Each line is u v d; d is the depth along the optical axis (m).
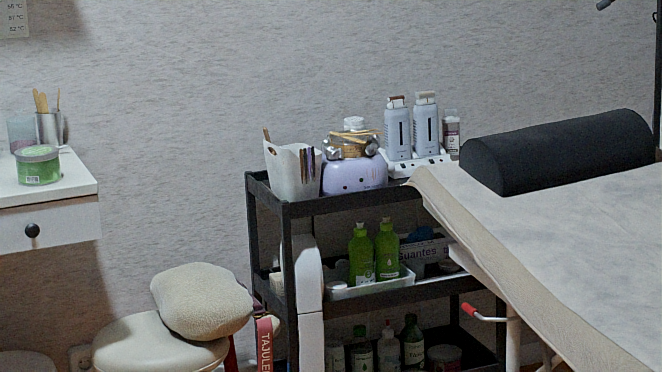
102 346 3.147
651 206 2.976
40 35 3.210
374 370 3.764
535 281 2.652
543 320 2.584
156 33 3.315
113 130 3.341
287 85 3.482
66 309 3.422
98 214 2.974
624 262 2.722
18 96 3.230
